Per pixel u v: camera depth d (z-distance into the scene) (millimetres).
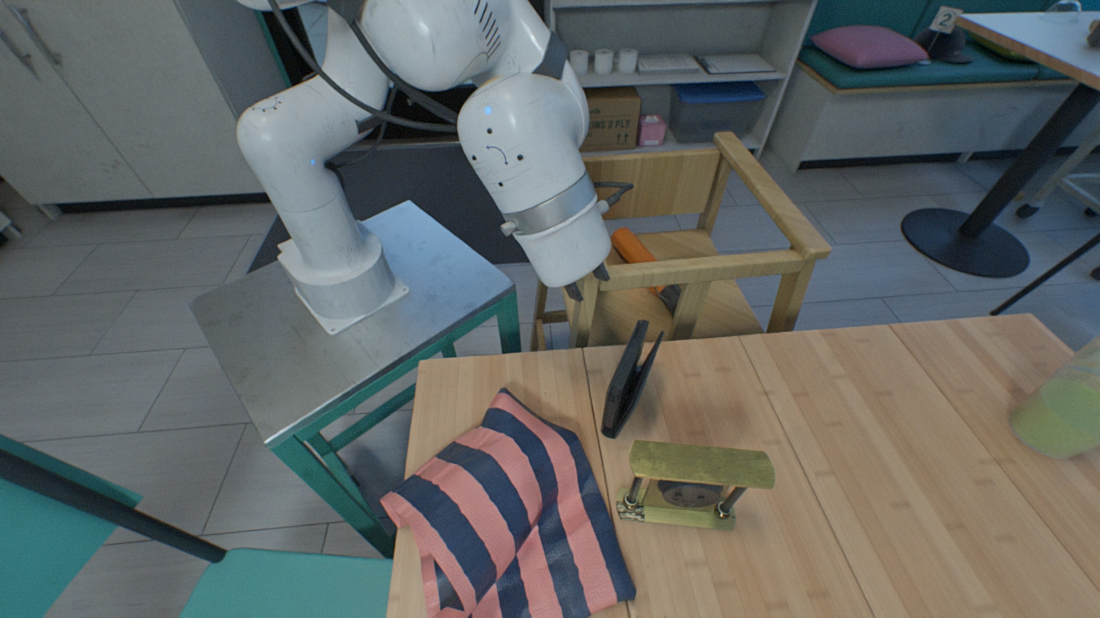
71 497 472
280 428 527
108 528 518
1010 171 1617
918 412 491
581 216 356
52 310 1605
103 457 1232
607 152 2182
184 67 1569
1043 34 1353
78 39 1481
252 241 1866
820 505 426
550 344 1493
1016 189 1628
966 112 2035
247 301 667
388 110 552
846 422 483
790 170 2220
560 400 503
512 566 389
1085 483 438
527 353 547
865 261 1769
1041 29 1386
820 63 1968
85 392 1373
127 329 1543
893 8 2064
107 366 1438
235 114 1715
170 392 1372
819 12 2047
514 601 368
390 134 2423
